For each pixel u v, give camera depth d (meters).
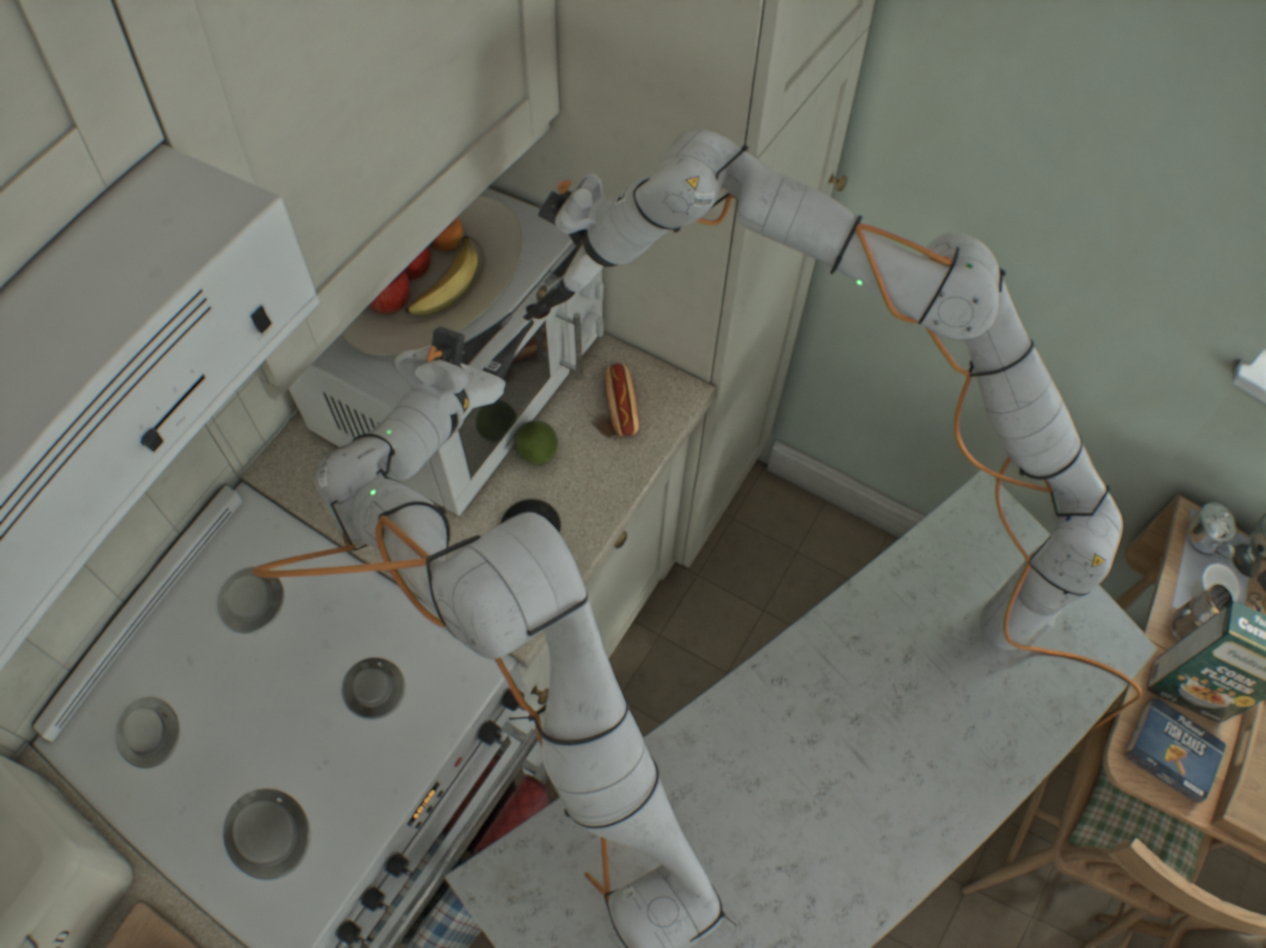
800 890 1.155
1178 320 1.473
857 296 1.919
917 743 1.264
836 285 1.929
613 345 1.666
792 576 2.426
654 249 1.432
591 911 1.140
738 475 2.329
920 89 1.446
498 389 1.123
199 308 0.642
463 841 1.346
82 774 1.231
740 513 2.524
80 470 0.597
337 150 0.931
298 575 0.726
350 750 1.282
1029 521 1.458
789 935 1.122
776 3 0.971
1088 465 1.058
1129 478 1.838
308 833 1.210
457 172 1.146
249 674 1.336
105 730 1.272
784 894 1.153
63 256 0.638
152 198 0.670
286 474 1.514
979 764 1.245
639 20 1.092
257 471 1.516
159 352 0.623
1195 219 1.305
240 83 0.758
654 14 1.073
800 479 2.541
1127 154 1.301
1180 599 1.590
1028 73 1.302
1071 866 1.589
